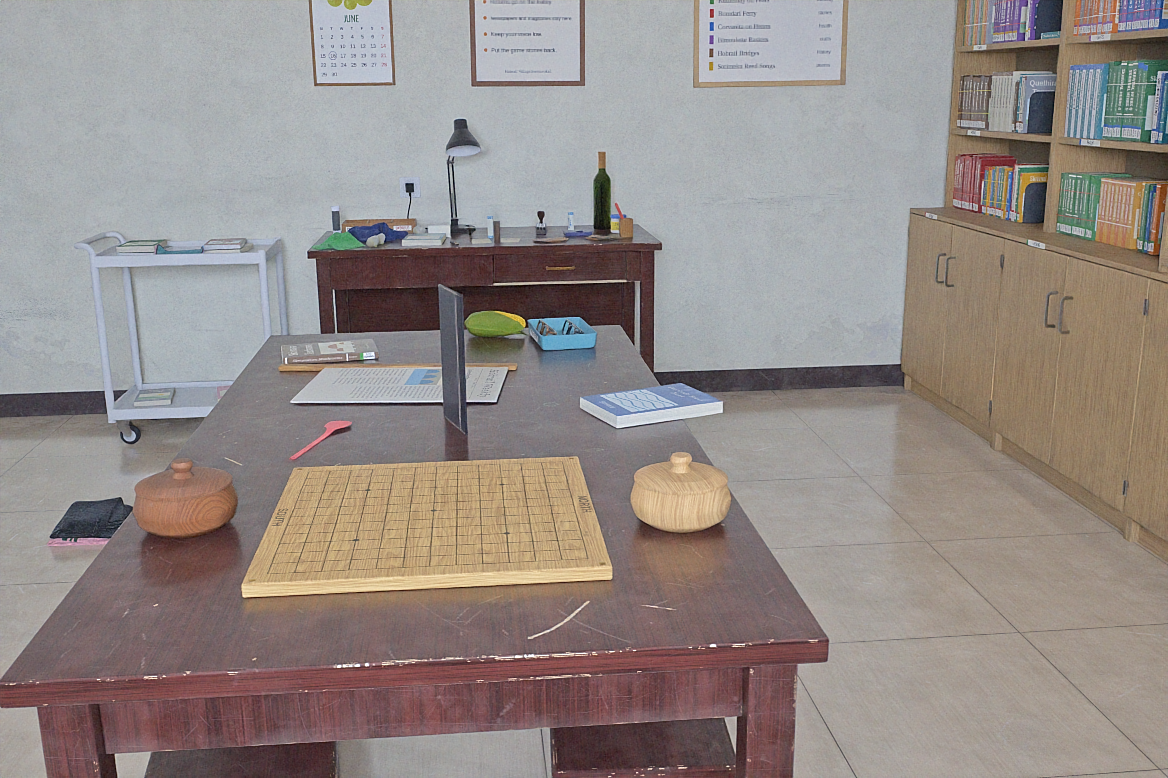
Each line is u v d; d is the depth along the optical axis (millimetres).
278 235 4778
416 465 1743
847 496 3804
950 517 3608
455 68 4679
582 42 4686
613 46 4717
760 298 5045
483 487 1643
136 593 1349
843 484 3919
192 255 4269
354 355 2503
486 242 4343
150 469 4154
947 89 4894
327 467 1738
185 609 1306
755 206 4940
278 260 4684
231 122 4648
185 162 4669
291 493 1627
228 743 1238
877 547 3380
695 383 5106
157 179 4675
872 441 4390
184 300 4807
